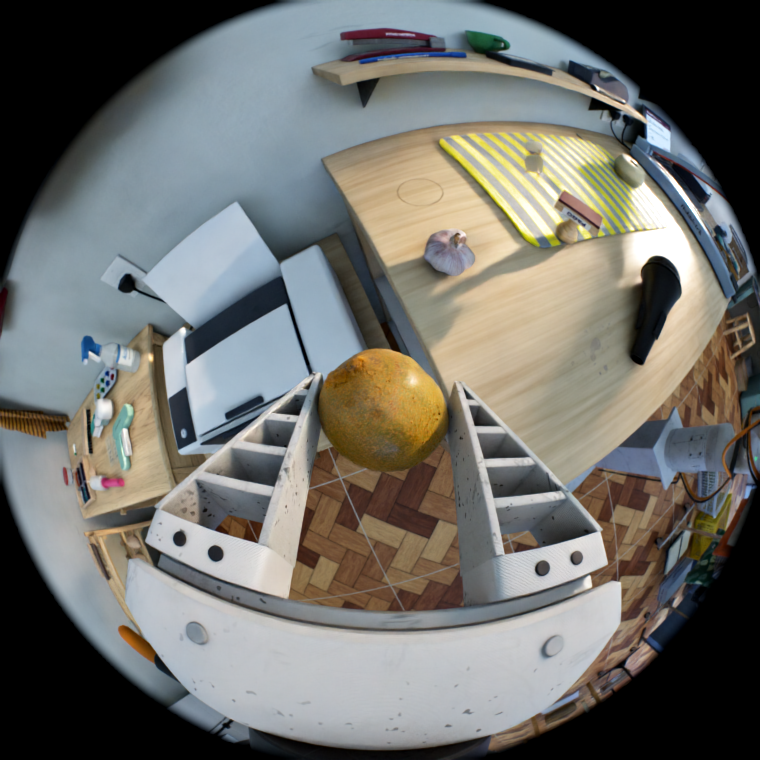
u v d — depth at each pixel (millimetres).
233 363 415
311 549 1095
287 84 194
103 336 443
